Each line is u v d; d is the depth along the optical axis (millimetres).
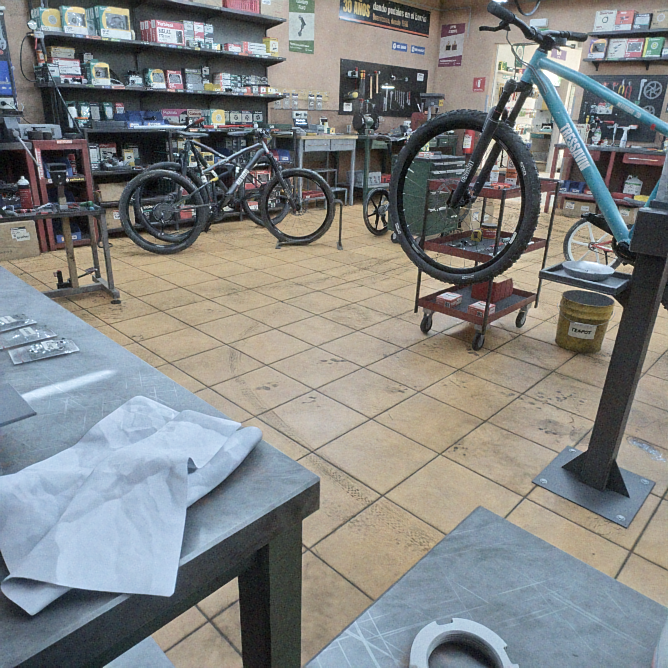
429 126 2248
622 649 315
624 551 1571
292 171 4739
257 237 5260
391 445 2044
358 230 5732
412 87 8191
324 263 4446
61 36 4375
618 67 6709
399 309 3465
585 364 2780
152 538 402
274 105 6480
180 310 3314
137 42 4787
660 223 1432
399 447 2033
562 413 2307
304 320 3227
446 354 2838
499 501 1764
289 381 2498
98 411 591
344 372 2603
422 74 8269
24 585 363
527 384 2549
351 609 1360
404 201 4946
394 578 1456
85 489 422
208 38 5393
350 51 7102
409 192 4882
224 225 5744
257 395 2366
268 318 3238
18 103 4558
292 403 2312
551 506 1748
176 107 5593
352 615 1343
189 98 5667
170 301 3461
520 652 312
